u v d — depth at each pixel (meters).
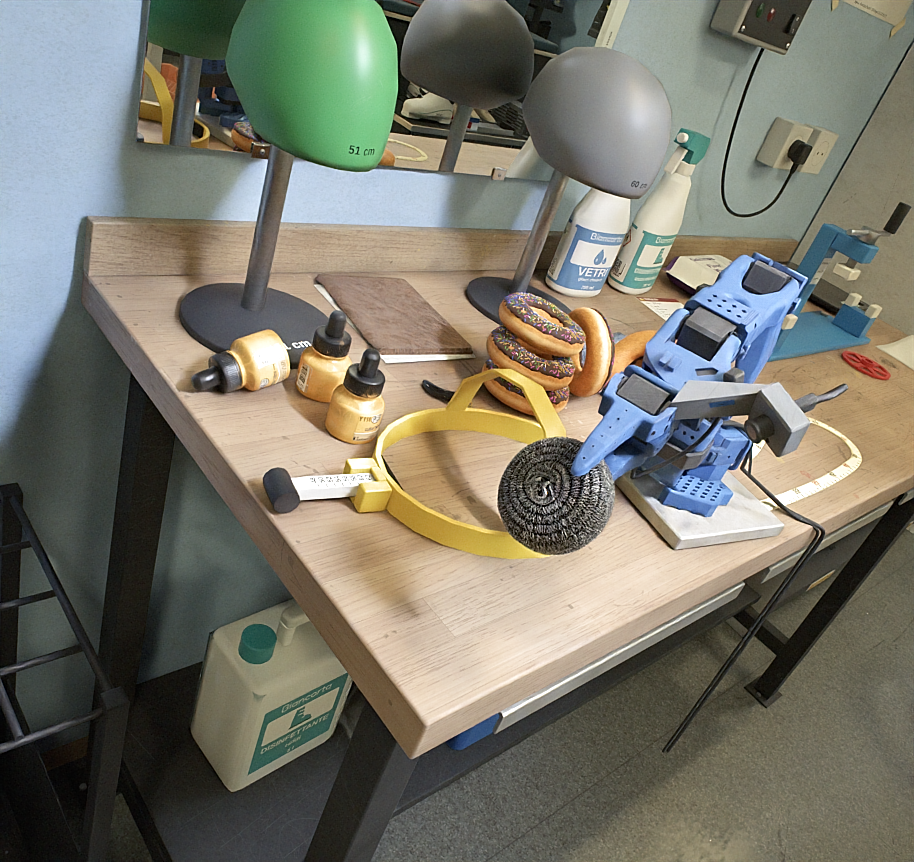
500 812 1.525
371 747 0.667
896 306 1.793
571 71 0.955
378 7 0.694
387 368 0.888
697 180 1.499
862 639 2.367
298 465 0.697
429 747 0.547
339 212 1.027
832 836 1.731
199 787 1.172
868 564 1.778
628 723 1.810
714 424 0.593
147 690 1.272
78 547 1.083
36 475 0.975
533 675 0.595
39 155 0.767
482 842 1.464
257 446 0.701
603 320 0.926
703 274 1.442
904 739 2.063
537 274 1.299
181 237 0.885
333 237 1.016
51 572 0.868
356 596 0.592
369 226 1.058
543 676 0.611
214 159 0.879
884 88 1.745
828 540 1.091
